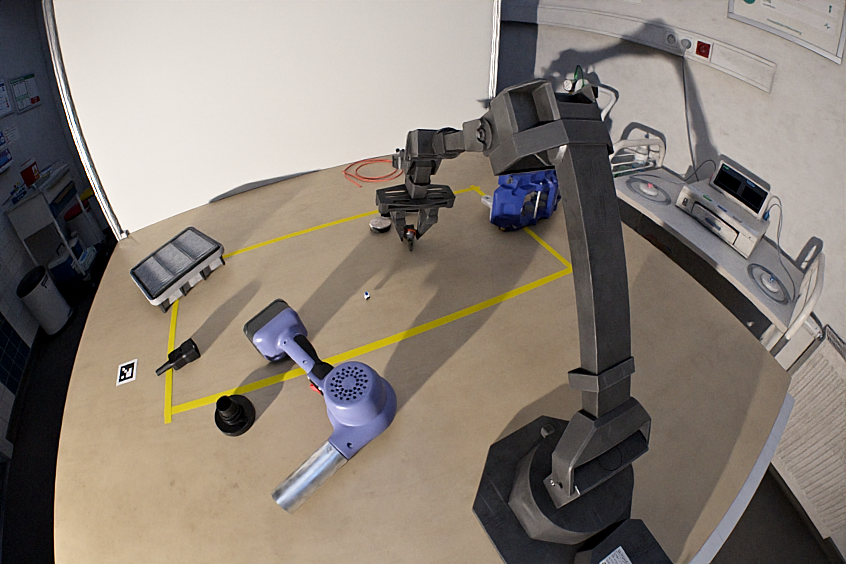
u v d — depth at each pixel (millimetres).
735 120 759
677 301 566
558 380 460
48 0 268
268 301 588
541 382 459
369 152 1048
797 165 578
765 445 309
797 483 554
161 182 778
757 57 543
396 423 420
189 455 361
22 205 1097
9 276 1079
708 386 415
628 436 236
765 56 531
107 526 247
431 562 286
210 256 618
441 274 637
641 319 537
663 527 273
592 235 214
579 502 260
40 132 1436
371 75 888
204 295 599
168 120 691
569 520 248
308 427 412
